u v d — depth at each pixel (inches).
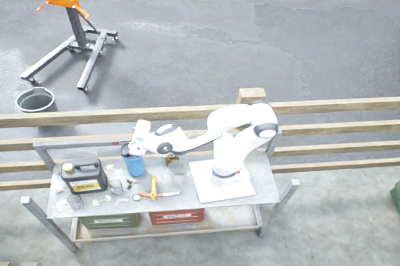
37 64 141.42
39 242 101.85
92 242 102.42
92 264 98.51
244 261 100.60
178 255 100.98
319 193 115.42
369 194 115.87
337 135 131.18
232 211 105.66
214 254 101.54
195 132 85.34
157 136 64.26
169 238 104.03
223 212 105.35
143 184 82.93
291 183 73.61
